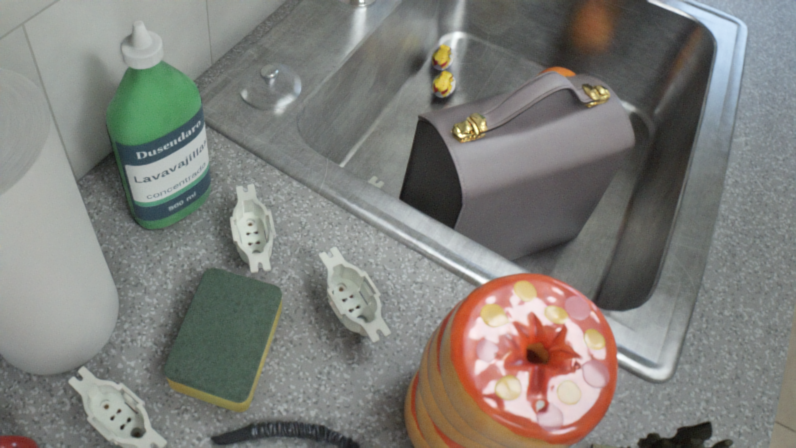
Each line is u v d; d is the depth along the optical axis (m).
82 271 0.411
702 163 0.563
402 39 0.838
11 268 0.352
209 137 0.635
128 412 0.420
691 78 0.737
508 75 0.909
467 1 0.950
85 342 0.446
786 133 0.581
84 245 0.410
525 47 0.924
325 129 0.729
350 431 0.413
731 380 0.402
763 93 0.628
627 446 0.380
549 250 0.687
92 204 0.577
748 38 0.699
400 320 0.477
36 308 0.387
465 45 0.963
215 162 0.610
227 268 0.522
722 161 0.560
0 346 0.427
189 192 0.542
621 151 0.585
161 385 0.446
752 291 0.456
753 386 0.395
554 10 0.865
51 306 0.395
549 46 0.896
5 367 0.456
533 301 0.328
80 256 0.405
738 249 0.488
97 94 0.571
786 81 0.638
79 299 0.416
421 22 0.879
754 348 0.418
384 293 0.496
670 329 0.441
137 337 0.477
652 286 0.476
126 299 0.503
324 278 0.511
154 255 0.534
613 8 0.804
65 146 0.562
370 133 0.841
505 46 0.947
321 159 0.604
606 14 0.814
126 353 0.466
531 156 0.570
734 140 0.582
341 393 0.435
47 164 0.349
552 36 0.885
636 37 0.798
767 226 0.501
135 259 0.532
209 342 0.442
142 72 0.455
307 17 0.767
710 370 0.412
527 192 0.582
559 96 0.613
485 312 0.325
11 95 0.373
